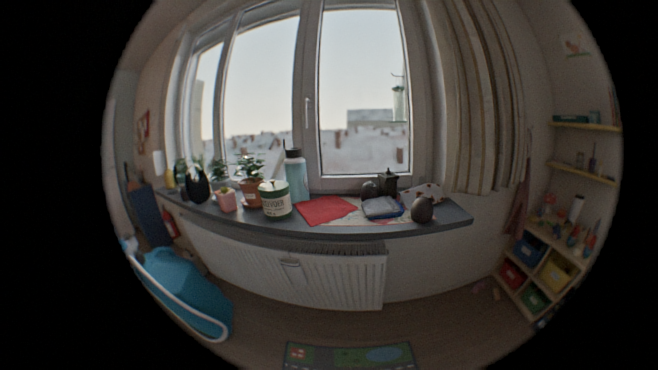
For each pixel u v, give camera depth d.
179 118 0.680
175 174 0.573
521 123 0.460
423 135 0.686
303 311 0.611
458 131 0.500
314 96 0.660
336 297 0.559
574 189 0.359
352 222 0.481
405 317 0.570
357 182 0.711
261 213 0.503
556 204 0.519
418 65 0.643
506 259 0.657
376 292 0.552
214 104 0.669
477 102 0.453
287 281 0.543
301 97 0.679
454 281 0.719
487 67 0.398
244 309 0.457
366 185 0.623
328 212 0.541
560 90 0.451
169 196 0.429
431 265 0.680
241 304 0.492
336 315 0.614
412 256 0.665
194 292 0.204
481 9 0.376
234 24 0.596
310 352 0.259
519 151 0.480
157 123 0.546
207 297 0.271
